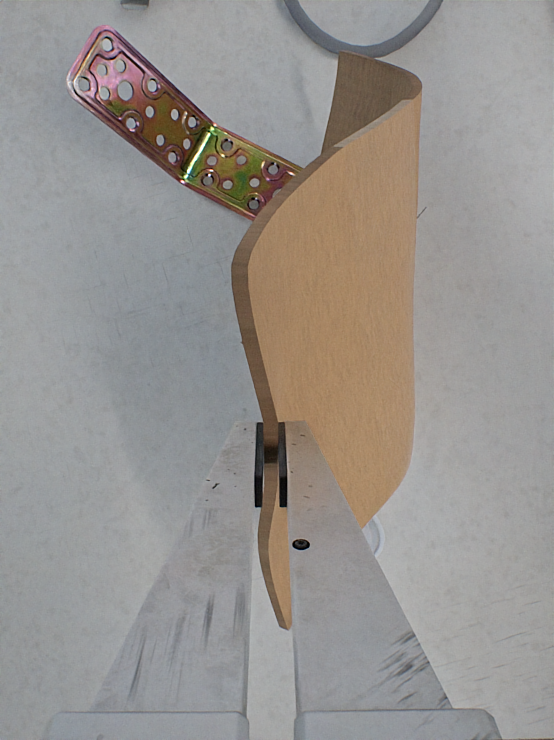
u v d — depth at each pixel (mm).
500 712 290
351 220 200
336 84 285
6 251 316
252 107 314
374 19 314
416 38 313
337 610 108
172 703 89
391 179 213
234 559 121
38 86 321
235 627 104
